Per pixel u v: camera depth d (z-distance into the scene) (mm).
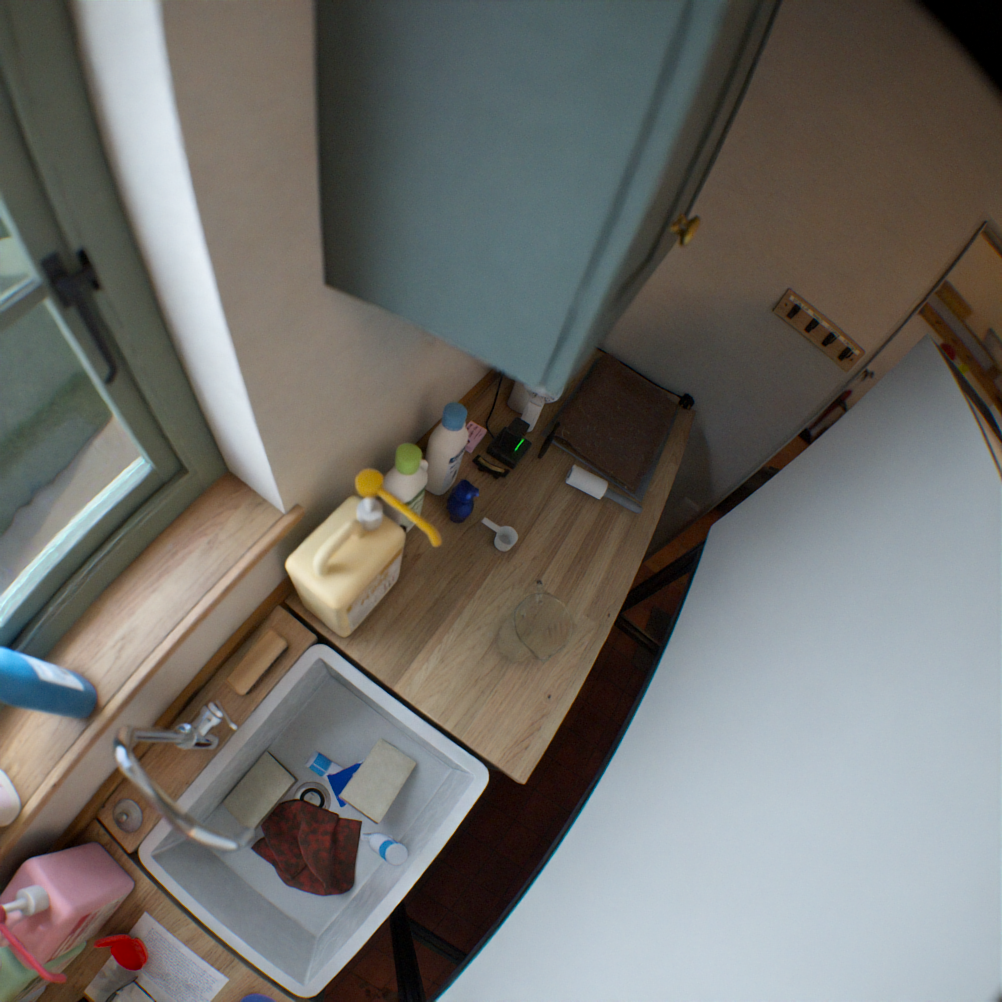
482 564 934
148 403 505
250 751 806
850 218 519
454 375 972
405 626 860
